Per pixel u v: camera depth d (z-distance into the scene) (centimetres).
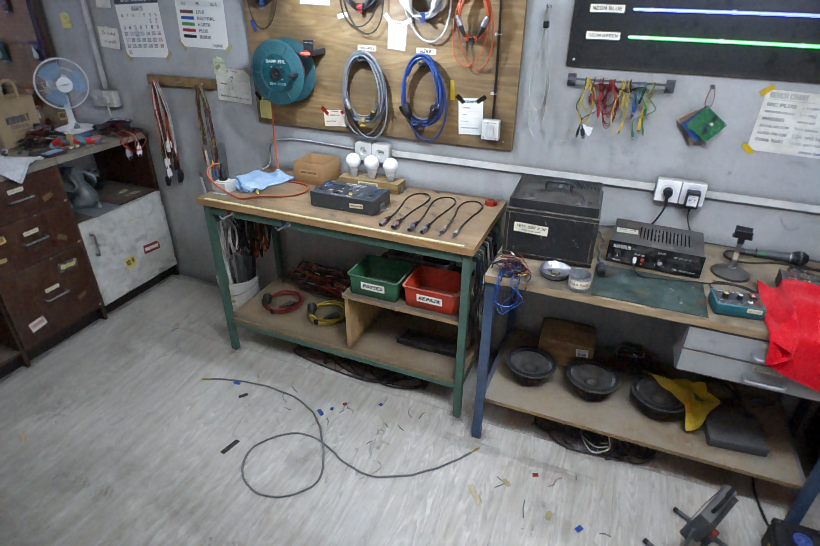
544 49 192.4
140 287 315.0
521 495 192.0
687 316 155.9
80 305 272.6
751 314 153.1
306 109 242.3
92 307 279.6
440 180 233.7
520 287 174.2
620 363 221.5
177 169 287.9
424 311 211.1
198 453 208.5
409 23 202.9
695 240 182.8
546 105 201.2
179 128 281.2
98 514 183.6
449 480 197.9
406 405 233.3
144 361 259.3
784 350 145.7
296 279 292.7
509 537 177.2
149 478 197.5
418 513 185.3
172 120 280.6
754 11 161.8
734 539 176.0
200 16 244.0
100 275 280.5
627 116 191.6
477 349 238.6
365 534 178.1
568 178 208.9
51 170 244.5
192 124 276.2
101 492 191.7
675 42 174.0
